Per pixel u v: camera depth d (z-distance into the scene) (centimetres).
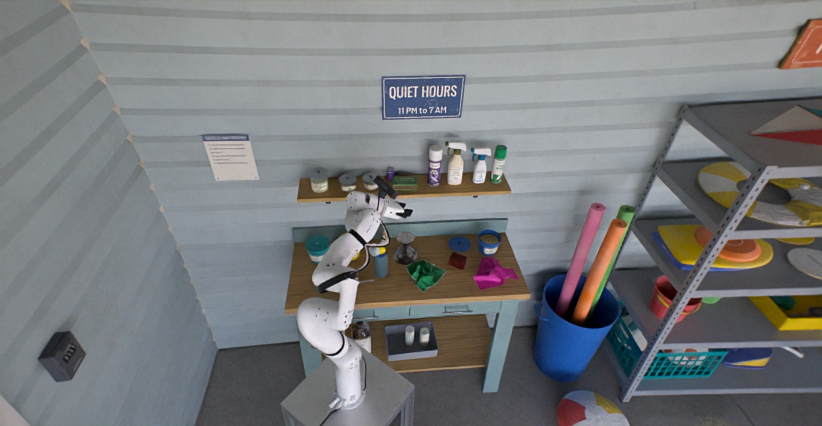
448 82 195.6
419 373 284.5
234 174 214.7
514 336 307.0
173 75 186.4
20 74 143.5
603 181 238.5
